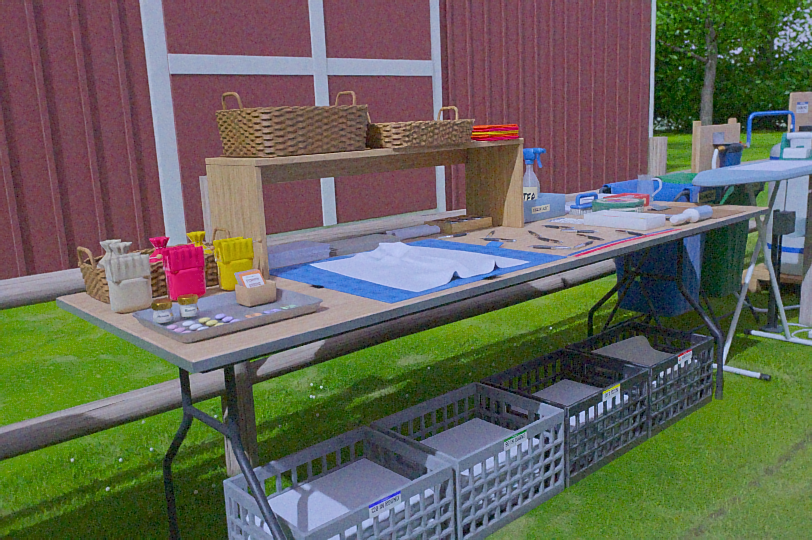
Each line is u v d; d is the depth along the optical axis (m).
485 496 2.029
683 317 4.060
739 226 3.729
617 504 2.177
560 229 2.504
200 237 1.913
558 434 2.258
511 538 2.045
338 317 1.540
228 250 1.798
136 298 1.657
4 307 1.938
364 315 1.555
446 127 2.273
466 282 1.793
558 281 3.572
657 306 3.457
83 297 1.838
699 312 2.943
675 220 2.490
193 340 1.399
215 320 1.503
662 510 2.134
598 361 2.694
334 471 2.120
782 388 3.030
